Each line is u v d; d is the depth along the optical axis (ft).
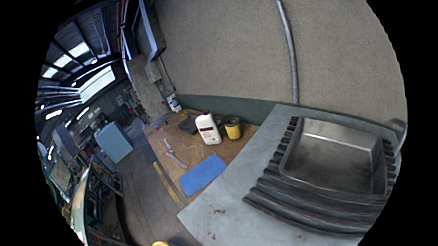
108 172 5.897
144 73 5.266
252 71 1.766
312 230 0.278
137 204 3.715
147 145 8.368
